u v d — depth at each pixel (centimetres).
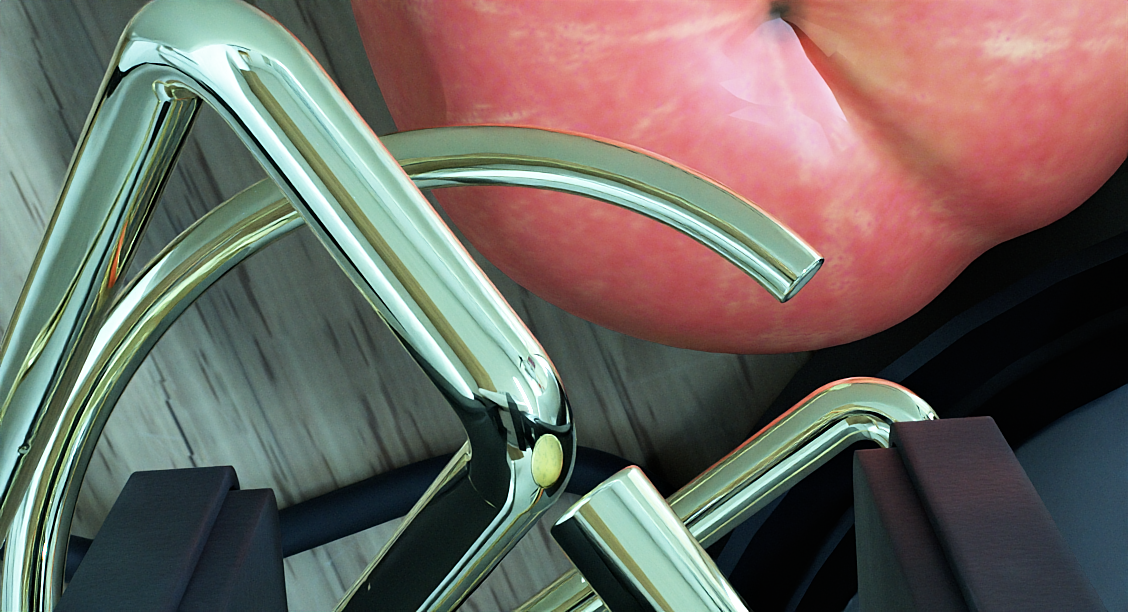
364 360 33.7
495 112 24.7
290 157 12.3
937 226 25.3
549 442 12.1
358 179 12.2
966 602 11.7
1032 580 11.6
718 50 24.0
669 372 33.5
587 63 24.1
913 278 25.6
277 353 33.8
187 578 12.7
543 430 12.1
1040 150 24.5
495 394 12.0
